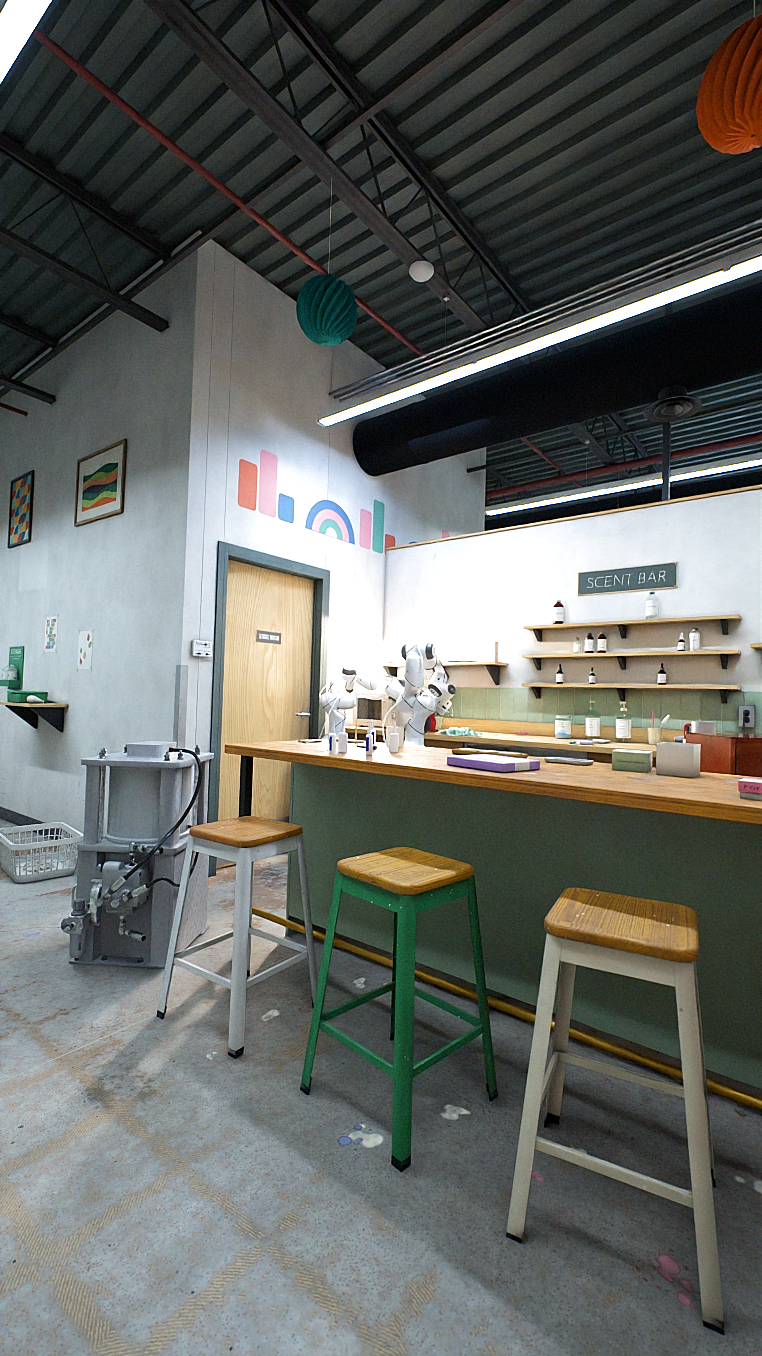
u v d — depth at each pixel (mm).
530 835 2066
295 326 4214
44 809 4568
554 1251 1233
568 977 1573
